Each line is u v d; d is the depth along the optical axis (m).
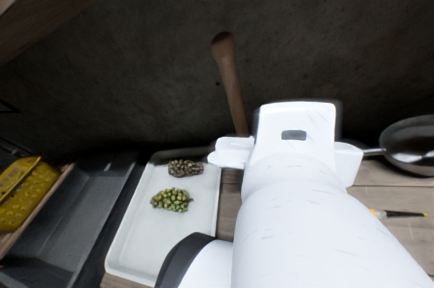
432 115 0.317
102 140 0.747
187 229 0.434
